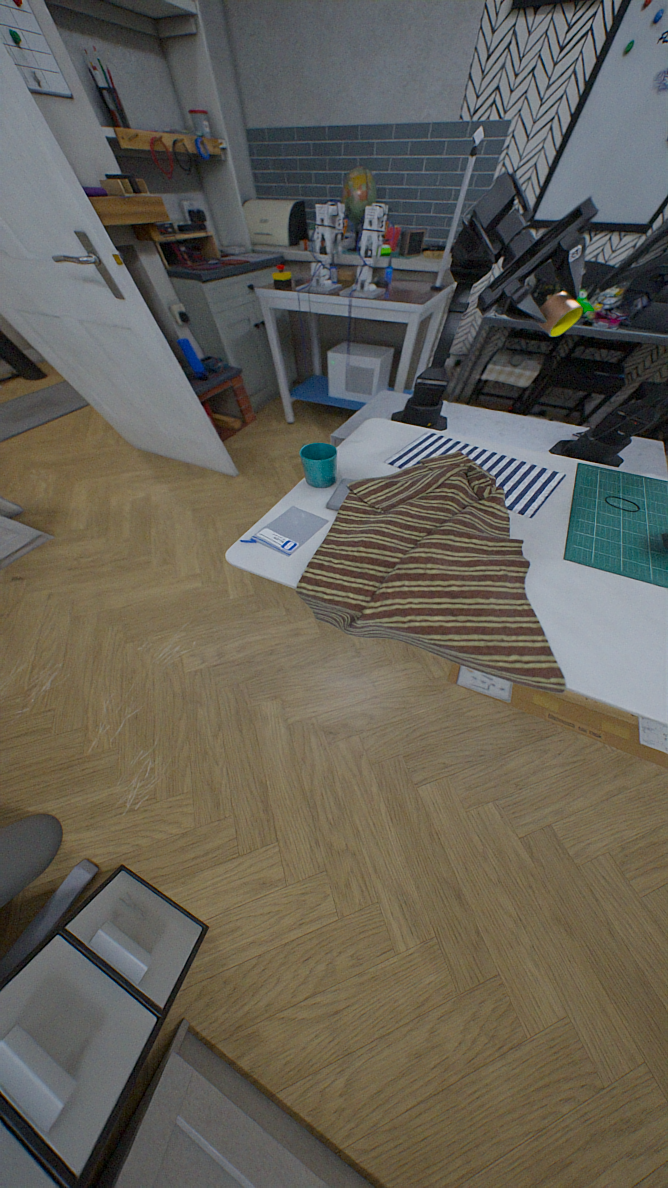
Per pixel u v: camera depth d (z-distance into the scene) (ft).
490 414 3.124
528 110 3.795
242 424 6.581
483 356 6.595
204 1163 1.457
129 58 3.492
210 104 3.938
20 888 2.132
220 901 2.261
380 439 2.304
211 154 4.103
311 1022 1.940
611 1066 1.851
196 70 3.727
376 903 2.261
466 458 2.067
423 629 1.312
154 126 3.950
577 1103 1.776
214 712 3.061
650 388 4.903
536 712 3.068
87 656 3.408
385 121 4.276
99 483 5.331
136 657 3.405
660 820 2.569
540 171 4.170
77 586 3.988
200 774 2.742
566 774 2.763
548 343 5.935
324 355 6.805
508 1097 1.786
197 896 2.276
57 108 2.889
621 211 4.201
